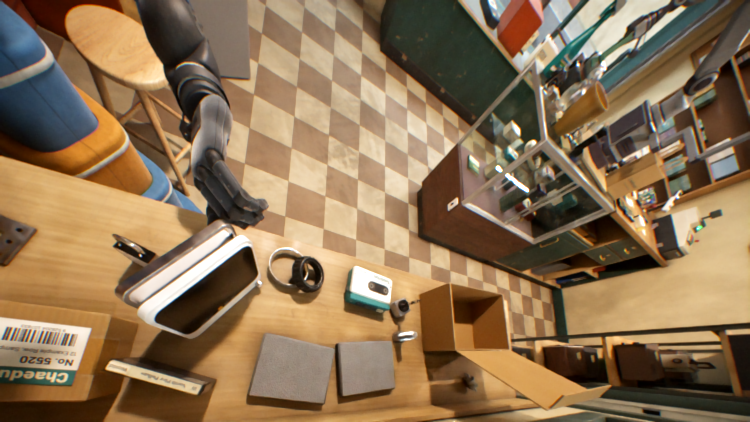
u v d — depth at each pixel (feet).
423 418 1.338
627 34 2.948
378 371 1.415
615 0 2.833
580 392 1.000
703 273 6.446
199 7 3.260
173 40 0.731
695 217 5.981
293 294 1.292
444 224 5.441
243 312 1.153
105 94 2.560
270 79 4.665
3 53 1.153
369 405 1.431
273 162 4.446
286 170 4.557
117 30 2.287
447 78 7.058
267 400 1.150
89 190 0.935
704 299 6.394
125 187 2.000
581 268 7.755
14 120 1.325
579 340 8.854
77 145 1.605
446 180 5.244
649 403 3.369
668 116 3.443
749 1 2.536
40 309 0.699
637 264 7.589
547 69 3.491
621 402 3.578
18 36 1.181
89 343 0.739
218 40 3.677
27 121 1.357
